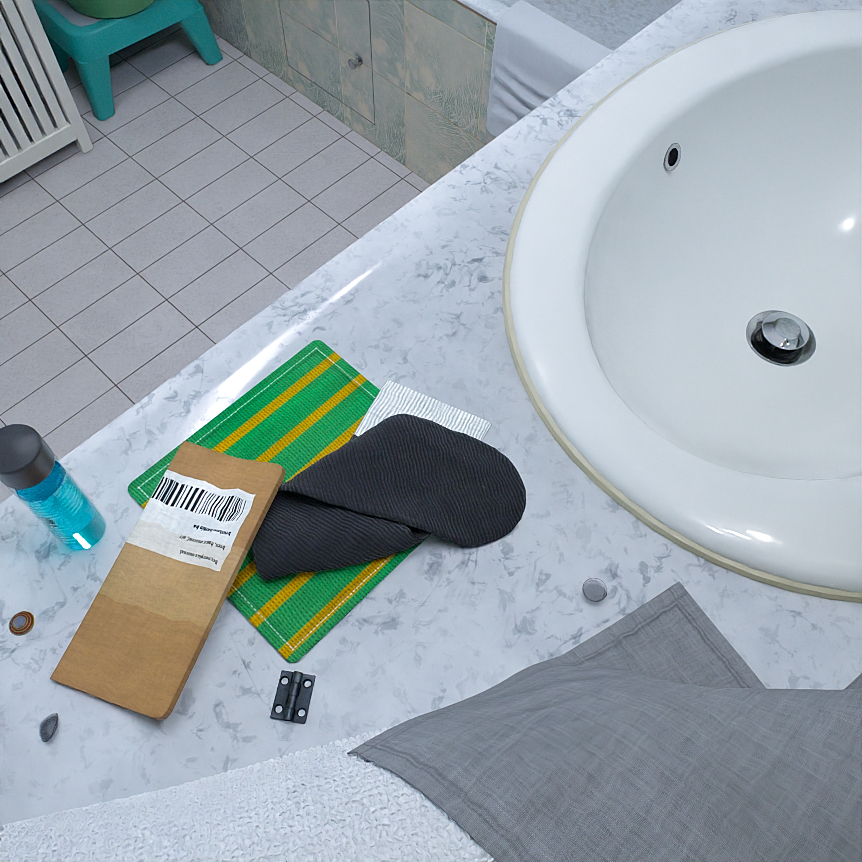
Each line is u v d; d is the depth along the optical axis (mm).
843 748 327
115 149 1934
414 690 449
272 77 2069
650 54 724
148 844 318
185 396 542
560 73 1382
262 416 532
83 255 1771
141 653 452
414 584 479
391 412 531
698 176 735
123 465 516
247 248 1785
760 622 470
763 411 693
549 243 597
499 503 502
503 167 652
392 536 477
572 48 1357
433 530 483
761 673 456
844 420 673
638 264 704
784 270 773
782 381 717
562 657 455
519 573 484
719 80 695
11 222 1816
